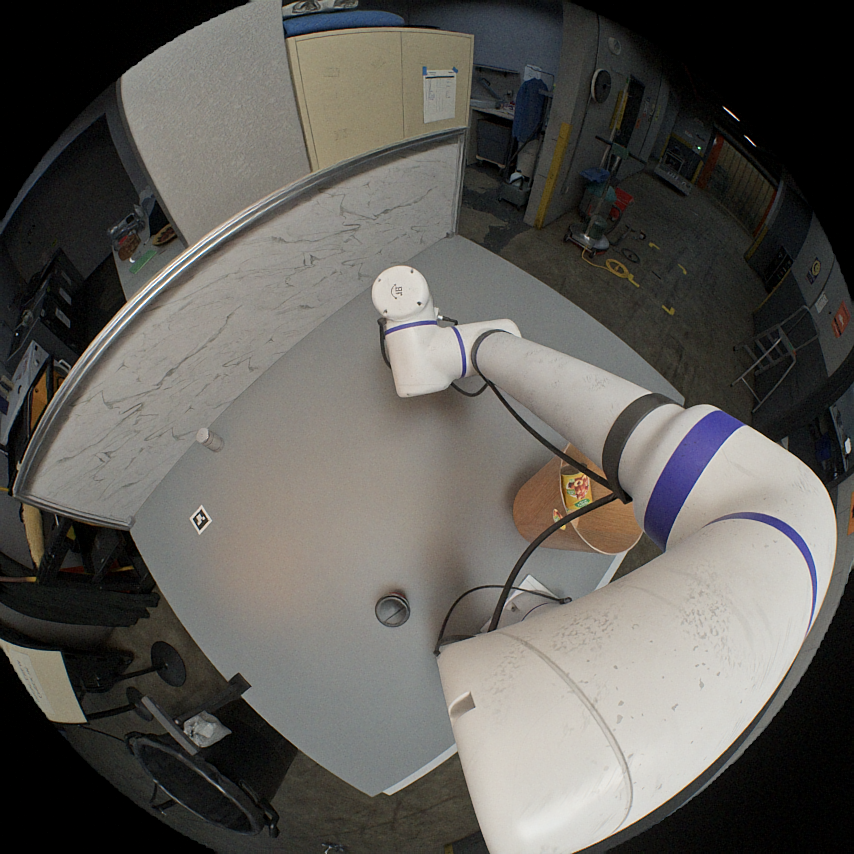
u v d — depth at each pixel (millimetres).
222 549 827
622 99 1165
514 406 980
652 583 78
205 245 535
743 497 97
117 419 623
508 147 2571
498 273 1198
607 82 944
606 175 2154
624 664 53
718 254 2840
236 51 220
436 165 892
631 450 197
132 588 1194
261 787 557
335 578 806
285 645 731
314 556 827
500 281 1180
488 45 1517
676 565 81
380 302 509
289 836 670
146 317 547
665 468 155
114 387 568
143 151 329
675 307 2240
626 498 238
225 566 808
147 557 802
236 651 713
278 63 351
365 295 1154
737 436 119
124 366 565
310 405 990
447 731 633
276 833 310
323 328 1100
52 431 431
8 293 993
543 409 323
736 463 111
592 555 808
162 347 639
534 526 692
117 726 874
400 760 592
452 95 825
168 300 572
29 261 1366
